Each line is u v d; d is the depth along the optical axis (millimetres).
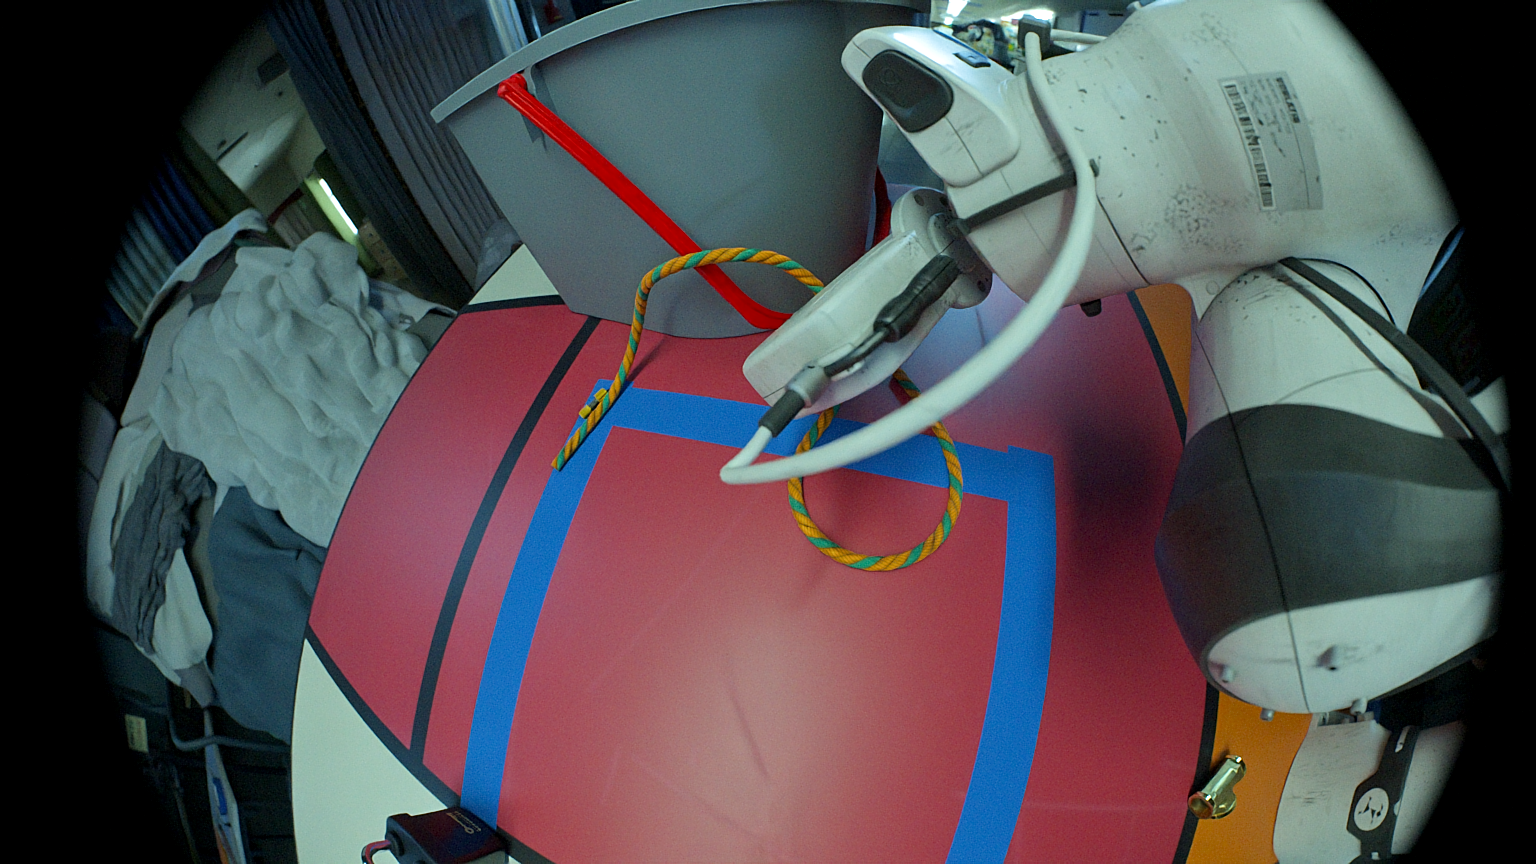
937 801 169
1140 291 349
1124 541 224
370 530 268
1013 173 81
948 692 197
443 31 440
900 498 251
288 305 328
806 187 211
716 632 222
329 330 451
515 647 219
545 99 127
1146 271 78
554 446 288
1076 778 161
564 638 222
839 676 207
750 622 223
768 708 201
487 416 312
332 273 442
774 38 115
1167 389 280
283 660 359
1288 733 118
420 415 329
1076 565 221
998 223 96
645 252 241
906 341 130
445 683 206
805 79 142
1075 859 134
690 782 183
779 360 146
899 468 260
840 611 223
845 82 153
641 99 134
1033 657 200
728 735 195
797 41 119
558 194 206
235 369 240
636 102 135
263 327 277
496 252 1176
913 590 225
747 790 180
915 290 111
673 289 272
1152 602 202
